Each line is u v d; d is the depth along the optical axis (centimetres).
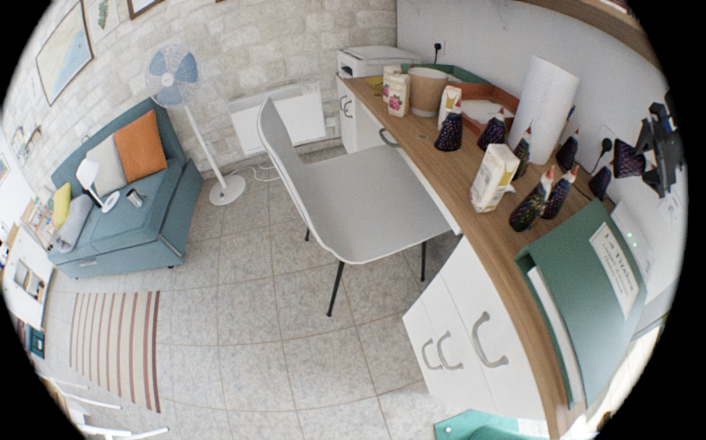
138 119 89.2
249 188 149.9
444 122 36.3
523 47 42.1
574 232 19.4
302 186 70.9
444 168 36.3
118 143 87.1
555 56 31.7
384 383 65.1
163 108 103.9
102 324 69.6
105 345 59.7
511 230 26.0
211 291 97.2
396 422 51.7
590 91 24.8
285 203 136.9
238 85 121.8
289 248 114.1
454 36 72.1
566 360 10.5
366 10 103.4
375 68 93.0
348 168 83.2
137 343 68.8
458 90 38.0
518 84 51.9
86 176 65.6
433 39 87.0
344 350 76.9
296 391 64.5
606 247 15.6
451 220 40.4
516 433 22.0
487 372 26.2
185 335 78.7
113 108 91.6
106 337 64.1
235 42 100.0
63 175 81.4
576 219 20.7
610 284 11.7
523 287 19.9
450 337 41.8
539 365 12.5
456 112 34.3
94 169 70.9
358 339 79.8
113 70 73.0
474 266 31.7
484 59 62.5
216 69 108.2
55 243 56.7
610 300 10.3
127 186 101.4
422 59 104.1
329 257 108.9
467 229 28.4
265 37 103.9
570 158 31.3
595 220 19.5
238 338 80.7
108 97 83.8
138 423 31.2
